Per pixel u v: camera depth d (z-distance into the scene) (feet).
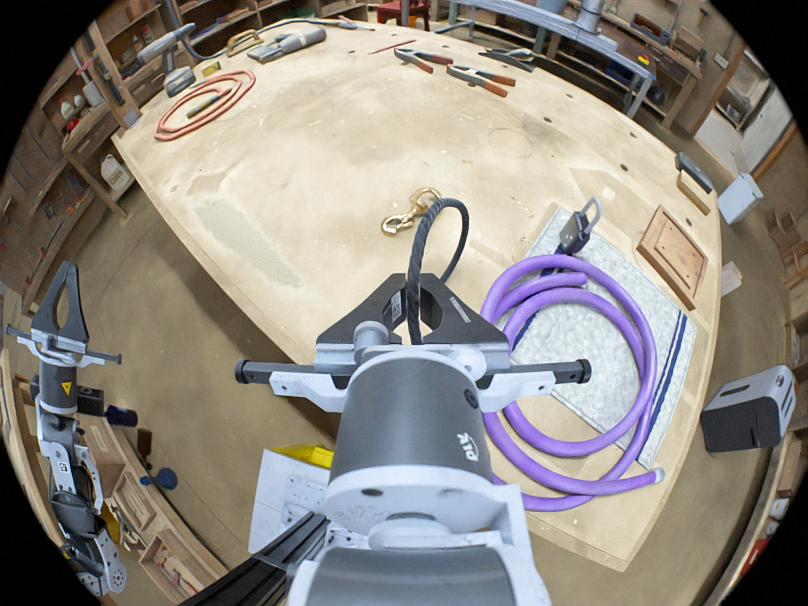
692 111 6.127
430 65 1.853
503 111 1.743
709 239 1.435
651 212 1.471
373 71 1.949
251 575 0.832
